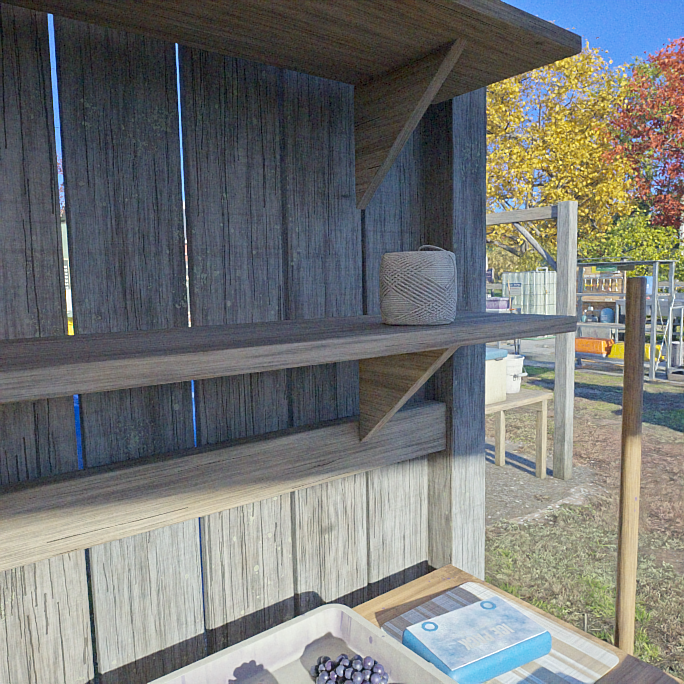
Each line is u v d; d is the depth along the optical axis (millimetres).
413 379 786
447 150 965
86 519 658
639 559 2721
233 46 690
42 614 672
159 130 717
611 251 16168
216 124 761
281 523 868
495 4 625
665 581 2521
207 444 779
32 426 653
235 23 628
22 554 620
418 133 982
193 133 743
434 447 1002
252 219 803
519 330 692
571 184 21893
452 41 685
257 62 790
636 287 745
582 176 22513
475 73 798
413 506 1038
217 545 805
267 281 824
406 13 613
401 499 1019
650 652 2016
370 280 941
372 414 864
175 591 773
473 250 1005
